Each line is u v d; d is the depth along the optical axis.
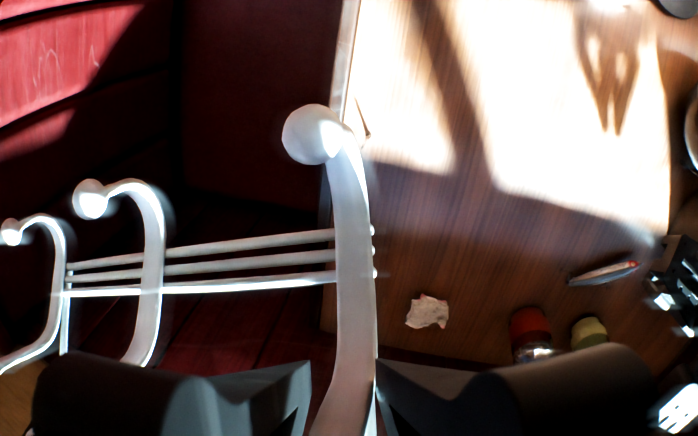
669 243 0.212
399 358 0.550
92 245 0.579
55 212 0.472
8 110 0.319
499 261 0.458
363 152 0.418
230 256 0.696
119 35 0.495
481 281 0.478
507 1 0.305
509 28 0.319
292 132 0.091
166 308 0.551
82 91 0.491
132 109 0.602
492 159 0.394
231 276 0.648
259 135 0.750
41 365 0.381
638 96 0.316
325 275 0.133
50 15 0.333
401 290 0.508
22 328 0.405
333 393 0.095
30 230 0.418
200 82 0.708
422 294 0.491
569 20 0.298
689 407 0.161
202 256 0.679
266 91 0.699
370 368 0.105
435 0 0.320
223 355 0.500
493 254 0.454
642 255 0.411
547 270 0.451
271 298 0.620
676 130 0.319
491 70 0.346
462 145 0.393
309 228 0.816
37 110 0.399
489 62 0.342
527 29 0.315
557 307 0.479
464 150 0.395
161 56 0.629
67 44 0.389
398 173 0.423
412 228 0.456
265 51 0.657
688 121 0.265
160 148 0.730
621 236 0.405
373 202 0.448
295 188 0.799
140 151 0.679
